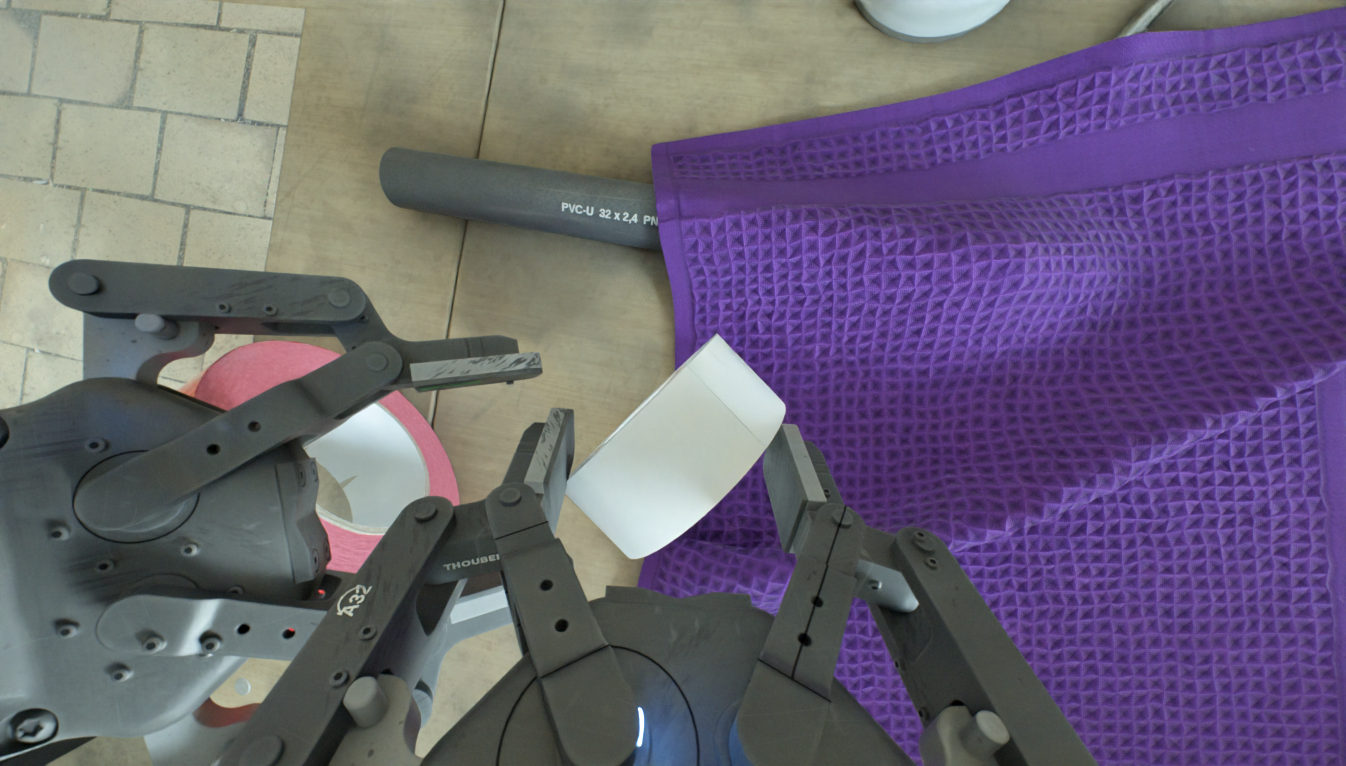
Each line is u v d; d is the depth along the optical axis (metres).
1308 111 0.213
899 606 0.115
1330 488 0.213
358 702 0.074
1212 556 0.220
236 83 0.296
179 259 0.303
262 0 0.293
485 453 0.275
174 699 0.105
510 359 0.141
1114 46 0.212
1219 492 0.219
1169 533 0.222
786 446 0.140
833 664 0.080
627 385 0.262
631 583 0.263
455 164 0.244
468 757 0.070
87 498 0.096
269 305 0.115
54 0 0.315
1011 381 0.230
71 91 0.314
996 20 0.234
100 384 0.104
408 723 0.081
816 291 0.229
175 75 0.302
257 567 0.113
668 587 0.245
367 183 0.284
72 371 0.316
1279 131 0.215
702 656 0.085
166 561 0.106
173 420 0.108
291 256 0.292
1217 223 0.218
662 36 0.258
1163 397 0.210
